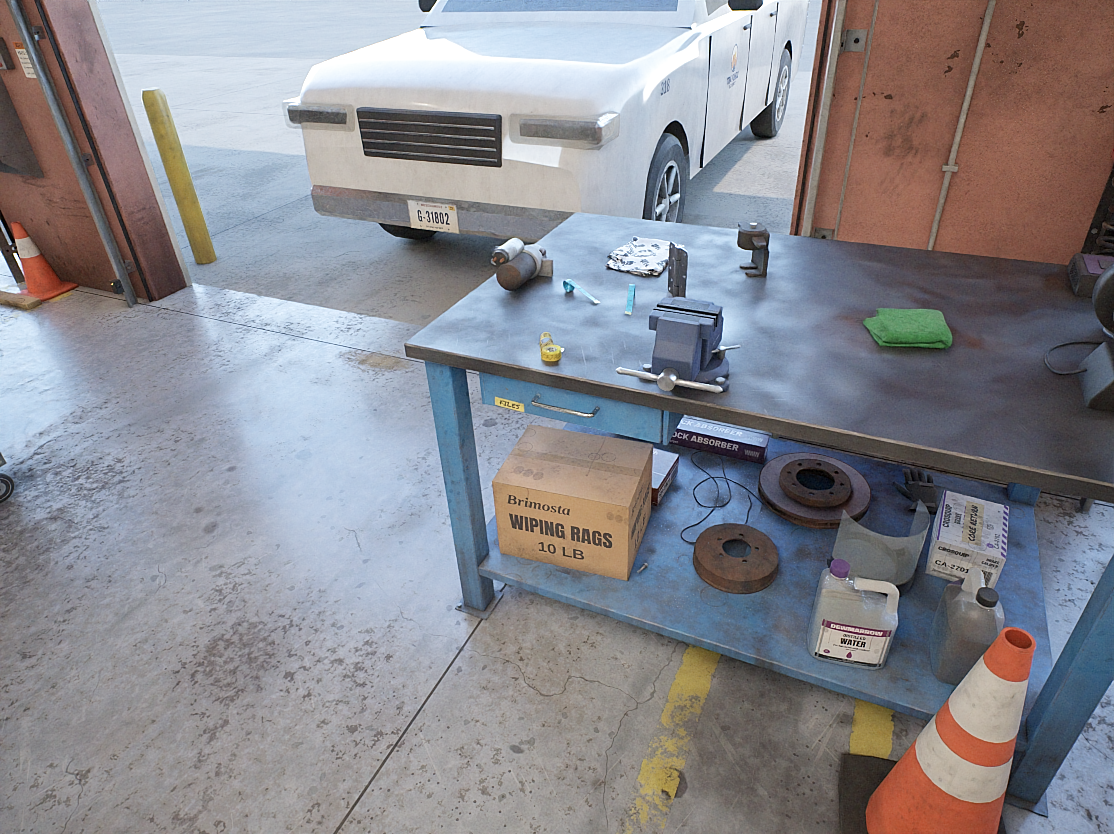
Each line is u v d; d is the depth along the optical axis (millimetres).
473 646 2153
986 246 2349
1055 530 2466
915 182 2339
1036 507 2565
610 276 2044
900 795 1529
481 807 1752
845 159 2391
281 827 1730
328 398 3372
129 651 2187
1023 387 1479
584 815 1726
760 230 1946
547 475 2053
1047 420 1379
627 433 1635
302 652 2159
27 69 3816
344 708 1994
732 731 1893
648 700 1979
